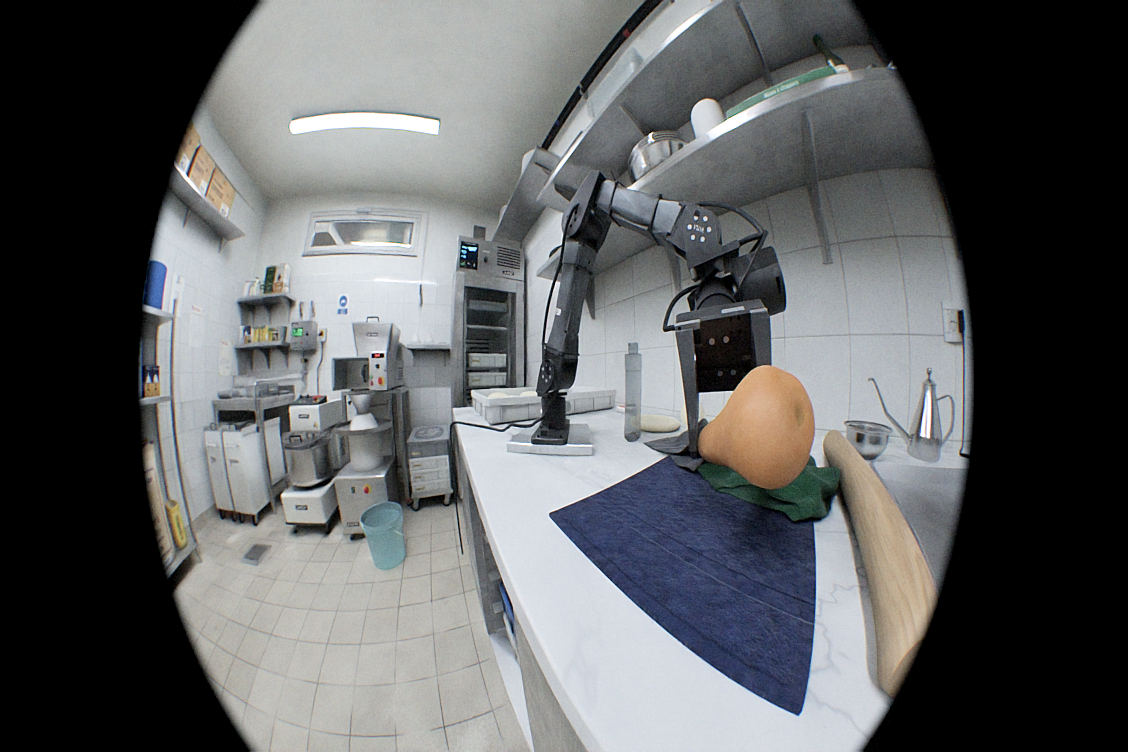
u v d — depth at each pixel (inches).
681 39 11.38
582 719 2.24
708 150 13.32
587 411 33.50
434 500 73.40
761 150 10.61
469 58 33.65
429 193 81.88
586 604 4.76
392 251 77.40
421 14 18.14
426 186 77.24
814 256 11.65
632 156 21.78
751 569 4.15
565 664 3.27
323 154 38.04
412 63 29.08
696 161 14.95
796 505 5.14
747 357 6.53
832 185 7.69
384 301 76.85
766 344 5.27
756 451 3.54
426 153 60.96
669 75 16.28
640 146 20.11
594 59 36.68
